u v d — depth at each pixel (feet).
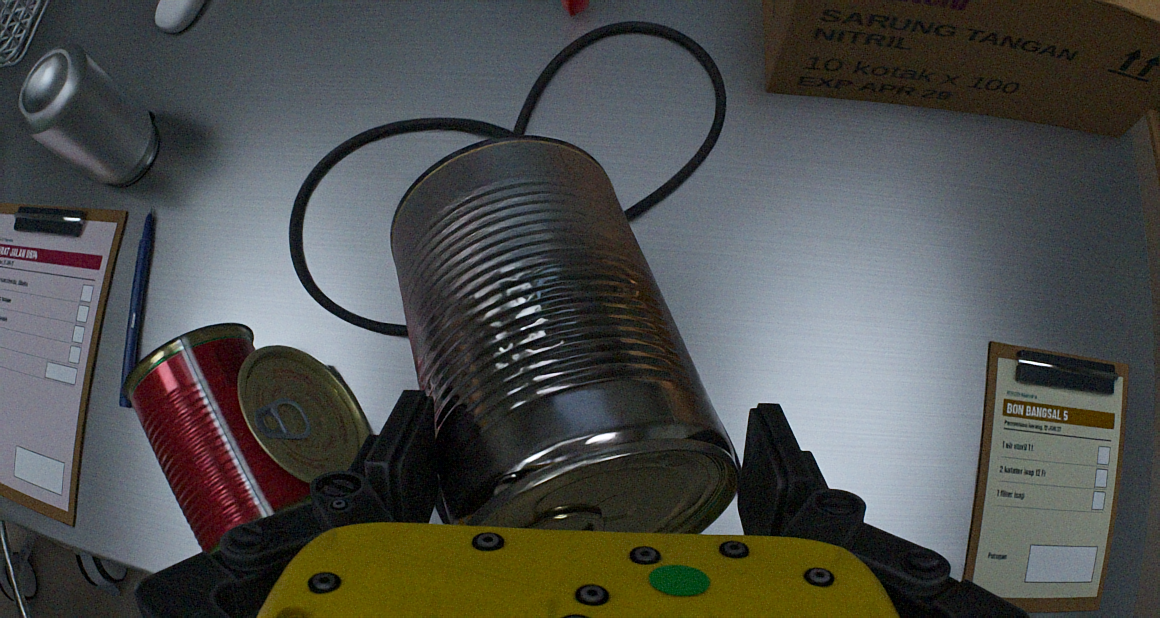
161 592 0.414
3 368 1.603
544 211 0.709
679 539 0.427
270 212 1.653
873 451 1.478
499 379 0.611
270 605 0.353
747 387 1.519
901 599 0.456
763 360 1.529
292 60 1.737
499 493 0.573
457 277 0.685
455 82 1.696
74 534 1.515
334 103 1.703
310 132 1.690
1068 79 1.400
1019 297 1.527
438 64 1.709
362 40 1.736
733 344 1.539
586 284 0.658
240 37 1.764
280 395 1.404
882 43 1.408
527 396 0.593
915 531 1.438
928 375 1.503
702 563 0.399
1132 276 1.520
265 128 1.701
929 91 1.559
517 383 0.602
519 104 1.675
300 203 1.633
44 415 1.570
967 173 1.592
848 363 1.518
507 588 0.369
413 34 1.731
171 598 0.410
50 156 1.736
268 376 1.405
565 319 0.632
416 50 1.721
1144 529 1.390
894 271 1.554
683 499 0.678
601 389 0.589
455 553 0.401
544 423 0.575
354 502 0.489
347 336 1.583
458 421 0.622
